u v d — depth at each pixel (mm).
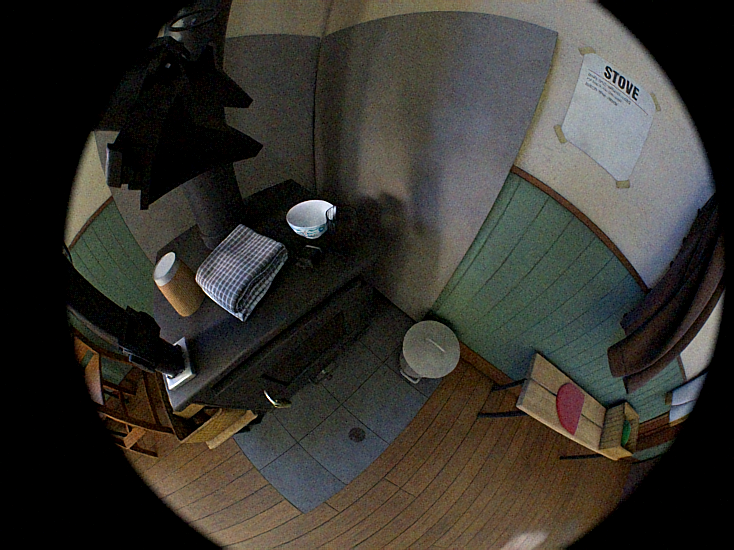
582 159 239
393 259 863
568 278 398
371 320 1027
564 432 308
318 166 870
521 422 673
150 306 367
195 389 144
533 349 597
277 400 350
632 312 190
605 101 107
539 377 481
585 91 131
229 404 257
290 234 428
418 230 675
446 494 401
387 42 301
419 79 352
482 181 431
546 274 449
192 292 225
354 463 500
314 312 361
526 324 577
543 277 460
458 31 194
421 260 746
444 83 325
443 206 555
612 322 305
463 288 714
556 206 346
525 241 457
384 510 327
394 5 193
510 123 298
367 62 383
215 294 221
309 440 534
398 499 382
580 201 292
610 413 265
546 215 378
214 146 59
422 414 719
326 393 714
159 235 344
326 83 522
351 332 604
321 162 835
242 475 269
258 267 273
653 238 143
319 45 405
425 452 579
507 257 524
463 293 727
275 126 571
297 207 420
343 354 866
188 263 294
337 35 333
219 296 220
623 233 223
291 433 533
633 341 150
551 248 406
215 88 56
